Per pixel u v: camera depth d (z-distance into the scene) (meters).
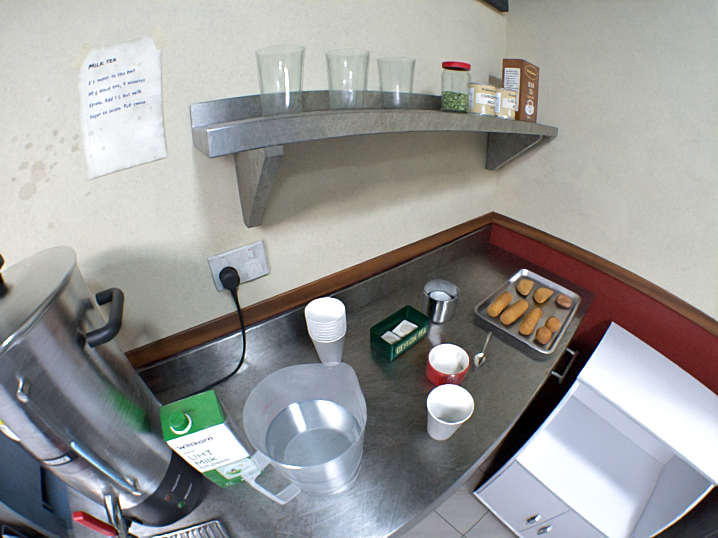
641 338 0.658
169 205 0.408
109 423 0.181
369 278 0.766
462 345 0.651
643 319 0.648
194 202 0.436
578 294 0.765
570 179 0.782
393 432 0.461
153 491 0.212
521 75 0.649
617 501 0.412
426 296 0.710
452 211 0.907
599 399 0.735
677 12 0.232
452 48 0.640
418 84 0.627
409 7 0.513
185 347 0.506
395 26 0.519
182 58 0.320
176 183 0.403
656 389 0.429
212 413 0.291
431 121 0.403
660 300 0.582
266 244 0.559
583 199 0.763
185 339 0.501
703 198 0.403
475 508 0.870
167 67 0.312
